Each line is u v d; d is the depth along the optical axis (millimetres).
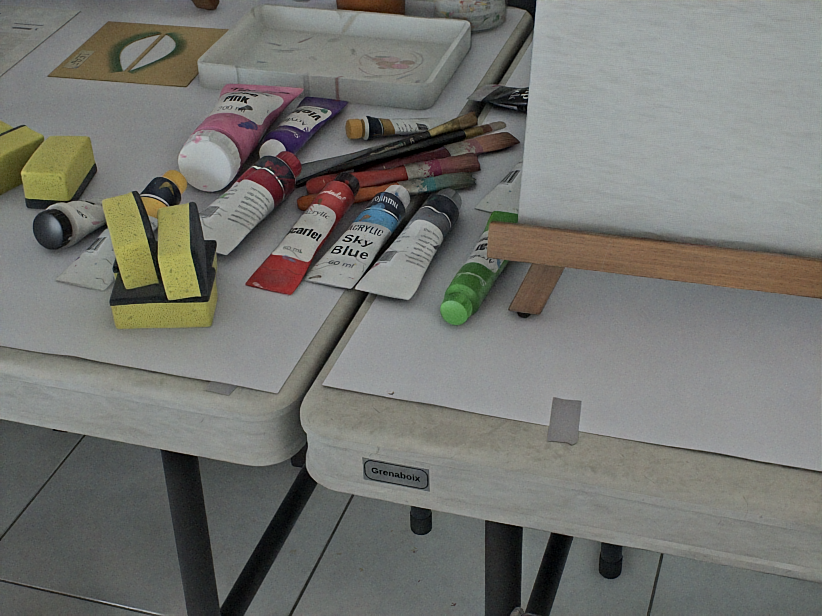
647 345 948
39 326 994
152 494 1960
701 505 823
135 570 1831
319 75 1300
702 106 889
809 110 872
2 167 1155
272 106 1228
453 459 864
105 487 1975
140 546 1870
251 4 1532
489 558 994
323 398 909
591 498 850
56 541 1883
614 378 917
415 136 1202
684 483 828
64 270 1054
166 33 1463
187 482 1068
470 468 863
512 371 928
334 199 1090
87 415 966
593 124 911
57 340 978
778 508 810
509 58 1401
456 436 871
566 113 914
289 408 924
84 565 1842
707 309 982
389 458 884
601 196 921
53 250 1086
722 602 1754
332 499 1941
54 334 985
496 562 991
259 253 1074
